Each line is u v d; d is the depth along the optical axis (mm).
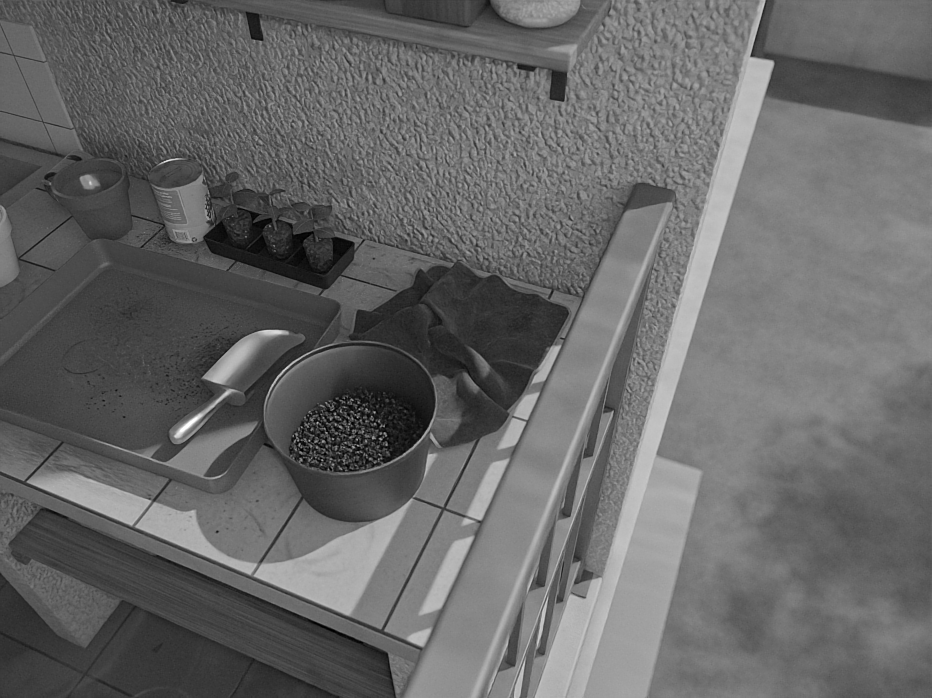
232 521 836
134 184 1269
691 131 866
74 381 970
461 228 1098
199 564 826
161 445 902
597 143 922
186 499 855
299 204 1043
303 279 1092
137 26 1075
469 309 1044
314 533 826
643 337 1105
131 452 843
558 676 1462
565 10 725
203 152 1197
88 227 1138
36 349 1008
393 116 1011
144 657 1597
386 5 751
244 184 1210
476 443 908
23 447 903
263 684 1559
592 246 1029
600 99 882
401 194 1098
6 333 995
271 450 901
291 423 860
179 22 1042
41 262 1133
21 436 914
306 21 786
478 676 526
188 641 1620
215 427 921
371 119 1028
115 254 1109
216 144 1174
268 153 1144
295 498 856
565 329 1038
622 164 928
